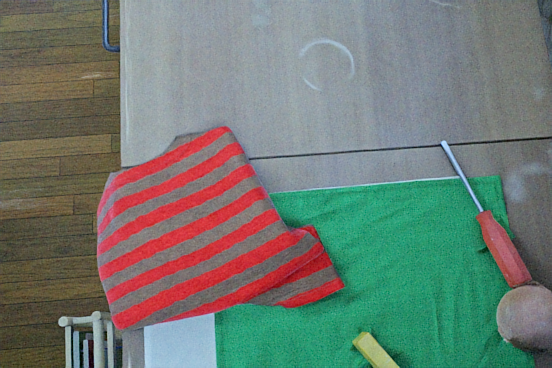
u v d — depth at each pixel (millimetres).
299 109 680
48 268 1424
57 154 1497
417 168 664
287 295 612
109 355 1130
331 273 619
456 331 618
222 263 603
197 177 649
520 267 605
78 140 1508
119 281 606
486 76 695
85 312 1399
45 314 1396
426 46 704
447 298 627
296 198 652
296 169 662
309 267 625
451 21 713
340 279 617
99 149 1502
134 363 606
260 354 609
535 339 554
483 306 625
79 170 1487
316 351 610
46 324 1390
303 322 618
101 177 1484
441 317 621
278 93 685
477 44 705
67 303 1403
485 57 701
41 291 1409
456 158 668
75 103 1533
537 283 589
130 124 672
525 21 714
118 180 654
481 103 686
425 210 651
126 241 623
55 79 1550
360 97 685
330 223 645
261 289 608
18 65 1558
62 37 1581
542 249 643
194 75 689
